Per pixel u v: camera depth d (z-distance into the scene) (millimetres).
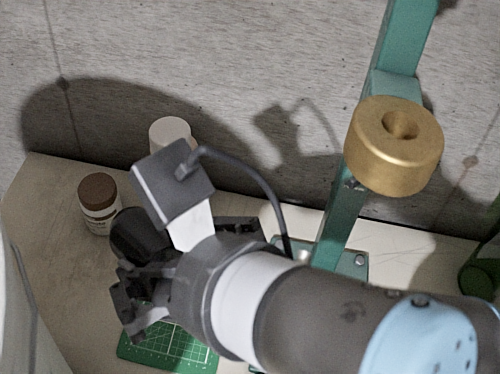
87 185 614
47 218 661
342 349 177
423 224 707
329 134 610
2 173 837
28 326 245
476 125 546
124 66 590
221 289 256
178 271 289
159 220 281
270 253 276
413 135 321
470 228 691
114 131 687
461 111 536
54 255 623
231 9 501
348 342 176
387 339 165
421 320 164
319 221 694
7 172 831
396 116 325
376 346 165
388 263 654
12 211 663
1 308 185
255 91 581
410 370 152
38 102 671
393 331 166
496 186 614
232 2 494
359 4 465
